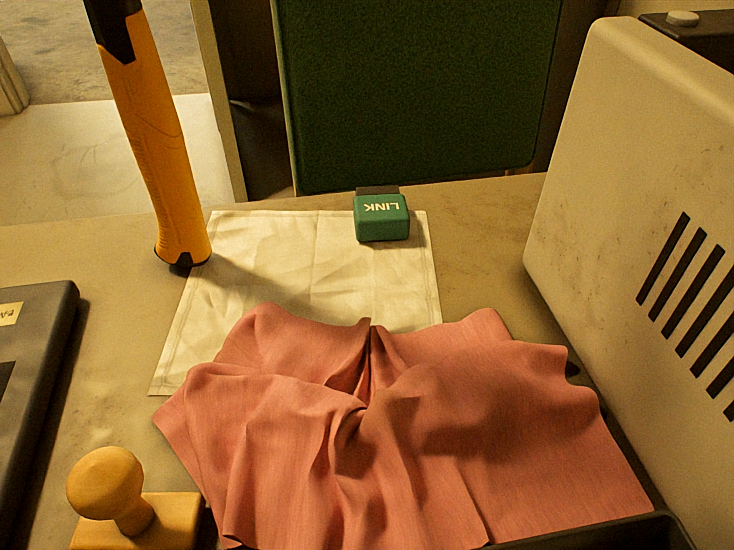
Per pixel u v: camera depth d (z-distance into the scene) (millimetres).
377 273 422
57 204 1749
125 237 454
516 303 400
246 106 2303
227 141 1568
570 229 336
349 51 689
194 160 1964
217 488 280
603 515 281
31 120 2188
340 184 813
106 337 371
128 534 255
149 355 360
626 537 249
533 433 311
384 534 272
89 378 345
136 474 230
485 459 298
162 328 378
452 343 362
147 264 428
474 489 290
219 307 392
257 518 276
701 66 235
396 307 394
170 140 341
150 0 3446
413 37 699
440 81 748
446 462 296
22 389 314
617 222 287
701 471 246
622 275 288
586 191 313
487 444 300
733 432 224
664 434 270
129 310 391
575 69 956
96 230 461
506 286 413
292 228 464
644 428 286
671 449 266
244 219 472
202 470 285
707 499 245
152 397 335
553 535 228
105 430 317
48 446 309
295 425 294
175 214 383
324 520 264
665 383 264
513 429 309
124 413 326
